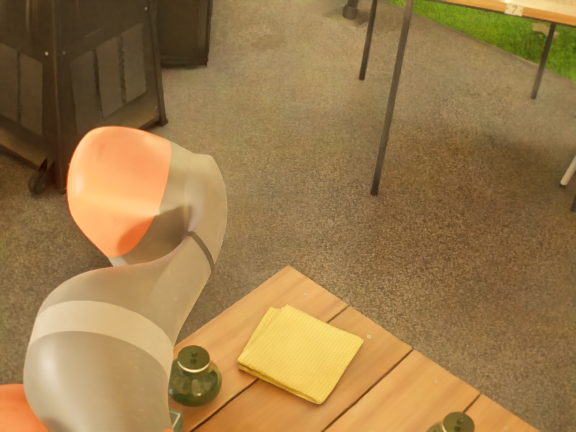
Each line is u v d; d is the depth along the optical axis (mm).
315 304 1593
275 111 3343
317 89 3484
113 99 2929
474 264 2822
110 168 905
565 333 2630
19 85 2771
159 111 3167
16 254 2653
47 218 2786
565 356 2560
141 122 3104
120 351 790
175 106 3307
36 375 792
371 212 2963
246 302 1580
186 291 884
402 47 2663
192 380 1357
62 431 772
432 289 2720
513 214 3030
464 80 3653
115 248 948
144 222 919
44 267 2625
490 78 3689
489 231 2950
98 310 808
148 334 820
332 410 1421
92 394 761
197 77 3468
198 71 3501
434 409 1441
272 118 3307
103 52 2798
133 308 822
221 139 3181
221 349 1494
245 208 2916
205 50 3468
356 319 1575
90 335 790
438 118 3419
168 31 3408
